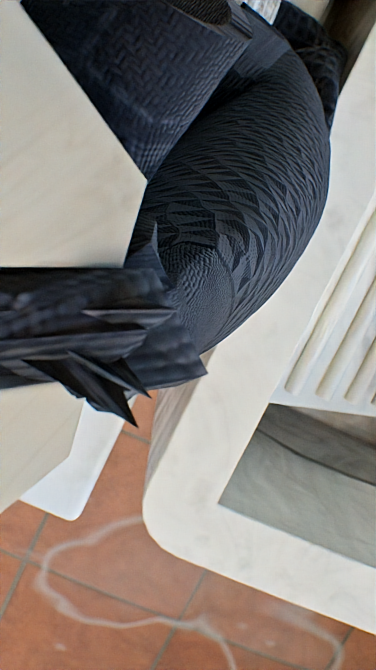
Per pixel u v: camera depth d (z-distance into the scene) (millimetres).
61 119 62
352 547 496
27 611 1443
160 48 78
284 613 1458
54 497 498
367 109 431
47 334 67
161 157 86
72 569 1429
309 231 208
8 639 1453
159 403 587
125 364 71
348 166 436
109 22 78
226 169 157
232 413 460
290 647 1472
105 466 1394
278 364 455
